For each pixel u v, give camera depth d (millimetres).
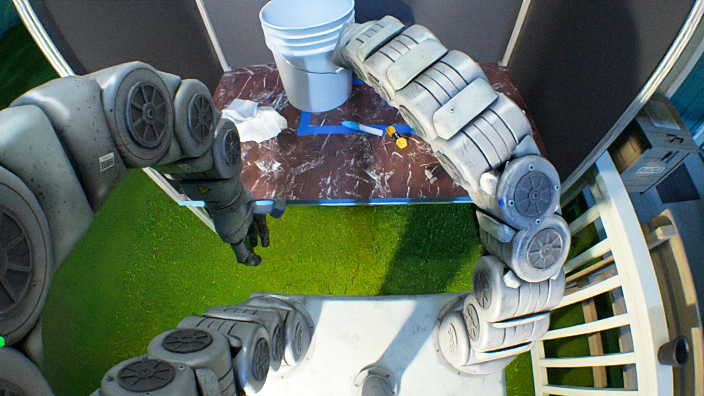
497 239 367
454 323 469
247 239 1602
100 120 131
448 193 888
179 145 225
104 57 537
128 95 151
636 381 735
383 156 964
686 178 1700
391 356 545
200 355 246
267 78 1195
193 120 234
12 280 68
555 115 884
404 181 914
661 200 1610
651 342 489
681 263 595
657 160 1258
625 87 545
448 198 888
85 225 124
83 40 456
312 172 941
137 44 653
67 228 110
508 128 310
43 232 90
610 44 566
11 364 54
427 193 890
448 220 1625
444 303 595
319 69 895
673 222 650
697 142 1766
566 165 842
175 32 830
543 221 316
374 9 1030
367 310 595
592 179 825
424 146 981
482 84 313
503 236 335
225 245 1585
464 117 314
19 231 75
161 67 783
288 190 910
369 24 438
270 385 517
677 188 1654
